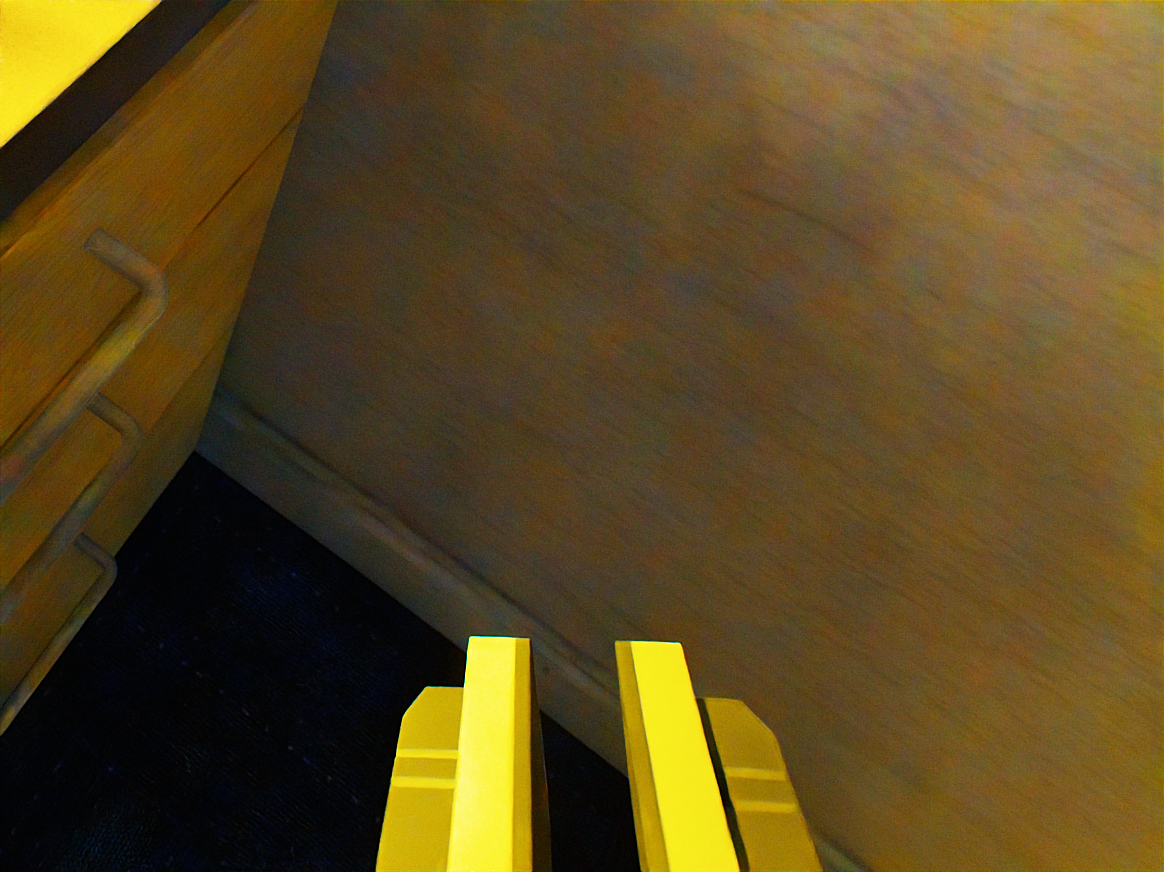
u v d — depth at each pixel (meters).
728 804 0.101
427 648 1.126
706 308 0.592
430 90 0.592
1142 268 0.442
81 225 0.372
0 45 0.312
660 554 0.807
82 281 0.412
